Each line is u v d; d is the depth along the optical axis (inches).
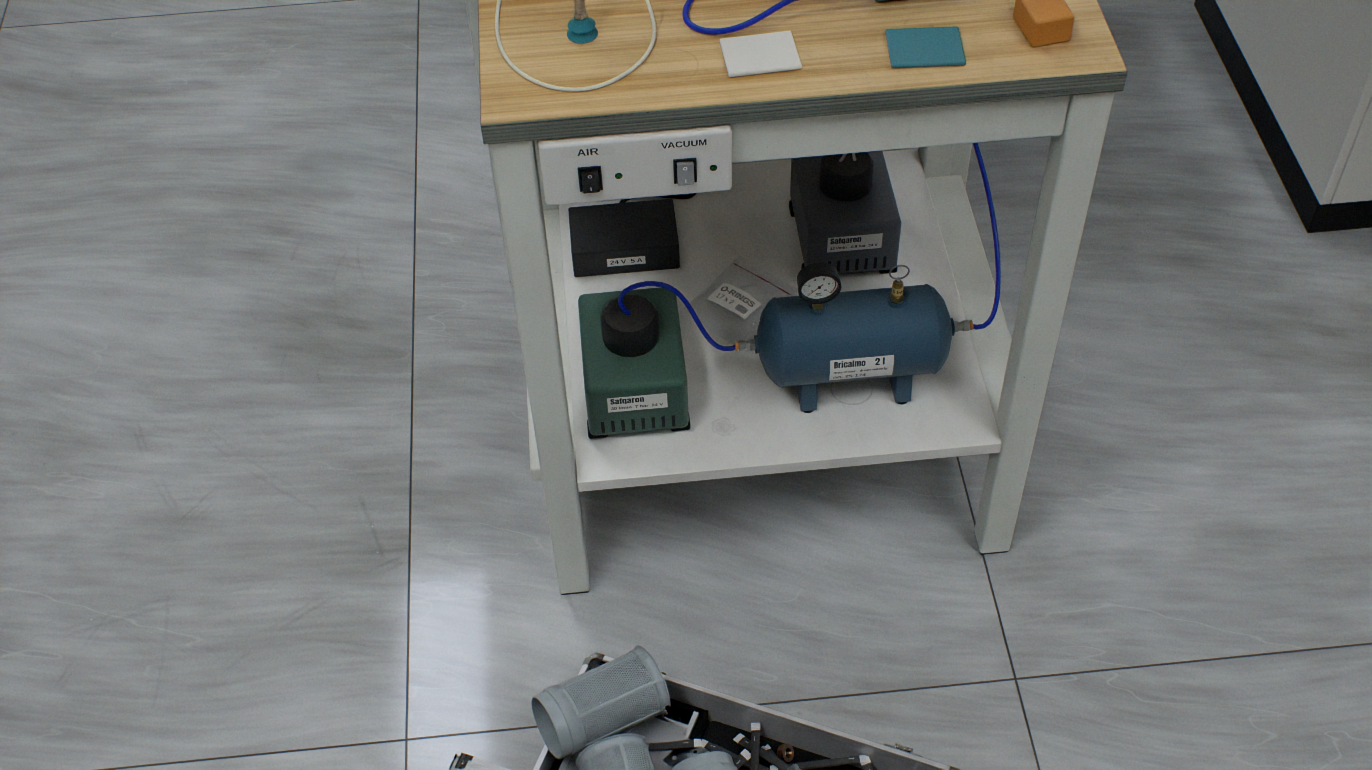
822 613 80.56
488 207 100.25
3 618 81.59
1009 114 60.05
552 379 68.68
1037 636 79.40
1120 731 75.95
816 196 80.77
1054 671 78.11
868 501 84.95
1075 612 80.23
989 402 76.94
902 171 87.57
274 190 101.75
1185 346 91.40
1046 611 80.31
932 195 87.32
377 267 97.09
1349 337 91.53
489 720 77.16
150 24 113.19
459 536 84.16
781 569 82.32
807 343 73.13
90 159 104.10
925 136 60.48
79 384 91.64
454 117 105.89
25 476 87.45
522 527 84.43
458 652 79.64
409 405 90.01
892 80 58.40
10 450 88.64
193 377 91.76
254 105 107.19
